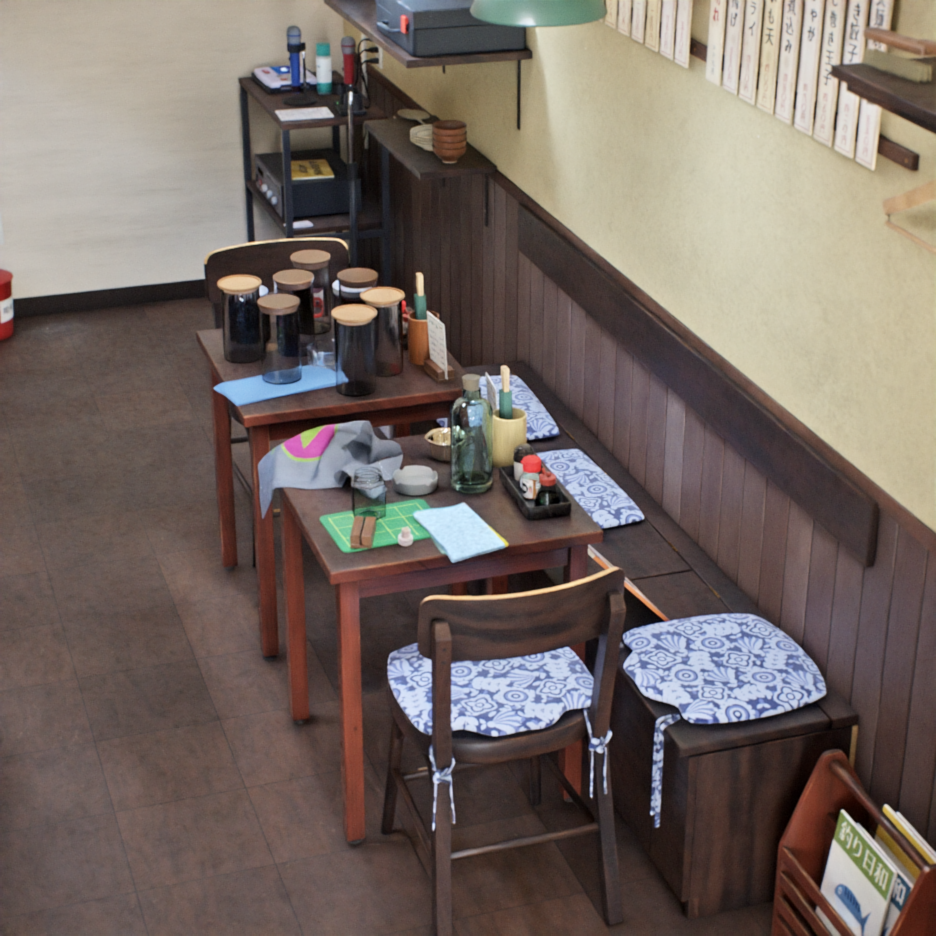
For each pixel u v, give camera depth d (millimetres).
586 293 5009
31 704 4722
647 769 4036
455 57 5144
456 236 6111
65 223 7075
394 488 4217
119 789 4395
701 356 4377
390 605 5182
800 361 3941
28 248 7068
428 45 5129
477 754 3769
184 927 3950
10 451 6073
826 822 3820
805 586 4060
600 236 4917
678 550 4549
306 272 4908
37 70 6816
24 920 3968
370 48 6656
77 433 6202
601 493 4749
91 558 5420
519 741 3780
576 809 4333
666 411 4660
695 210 4337
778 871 3840
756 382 4153
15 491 5811
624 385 4896
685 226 4401
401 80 6472
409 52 5160
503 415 4311
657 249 4575
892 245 3526
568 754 4291
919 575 3594
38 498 5768
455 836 4238
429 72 6152
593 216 4945
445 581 4011
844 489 3788
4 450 6080
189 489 5829
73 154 6980
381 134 5934
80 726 4634
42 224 7048
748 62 3922
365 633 5045
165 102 7012
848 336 3732
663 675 3968
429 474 4260
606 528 4652
